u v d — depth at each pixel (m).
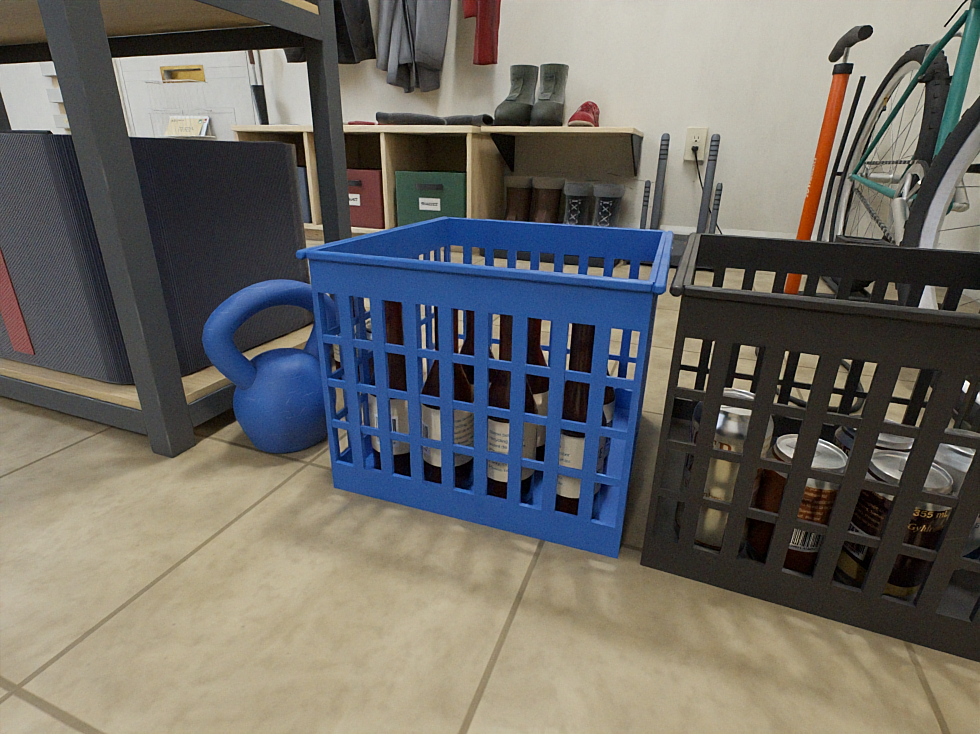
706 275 1.716
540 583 0.457
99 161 0.506
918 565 0.413
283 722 0.341
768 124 1.820
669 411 0.421
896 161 1.209
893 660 0.394
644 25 1.852
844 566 0.447
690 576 0.465
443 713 0.349
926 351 0.341
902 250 0.584
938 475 0.414
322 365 0.526
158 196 0.615
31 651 0.385
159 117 2.756
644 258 0.691
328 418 0.548
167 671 0.372
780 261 0.634
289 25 0.702
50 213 0.590
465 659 0.386
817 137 1.783
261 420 0.607
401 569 0.469
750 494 0.418
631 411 0.433
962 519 0.366
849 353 0.358
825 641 0.408
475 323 0.453
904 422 0.640
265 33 0.828
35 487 0.569
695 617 0.427
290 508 0.546
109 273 0.556
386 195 2.016
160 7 0.732
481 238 0.757
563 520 0.493
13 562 0.466
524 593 0.446
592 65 1.952
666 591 0.452
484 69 2.094
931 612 0.395
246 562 0.473
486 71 2.094
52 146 0.556
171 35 0.891
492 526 0.524
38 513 0.529
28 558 0.471
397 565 0.473
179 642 0.394
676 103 1.897
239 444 0.662
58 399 0.673
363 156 2.383
